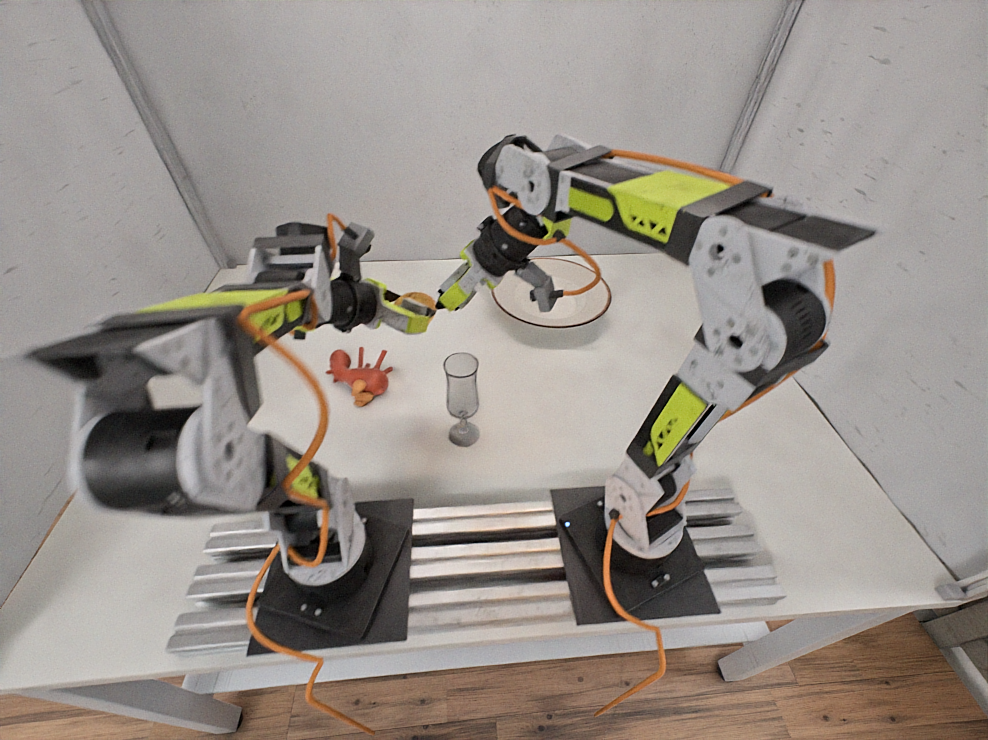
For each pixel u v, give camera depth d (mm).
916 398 663
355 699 1081
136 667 535
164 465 222
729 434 794
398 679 1110
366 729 715
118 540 642
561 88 926
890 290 696
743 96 969
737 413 829
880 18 694
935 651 1179
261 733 1035
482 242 520
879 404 721
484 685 1104
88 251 744
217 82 871
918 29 641
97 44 789
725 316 300
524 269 537
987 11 564
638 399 850
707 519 661
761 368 297
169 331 230
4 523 591
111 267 788
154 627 565
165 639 555
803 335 289
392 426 794
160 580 604
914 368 664
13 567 598
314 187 1033
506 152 442
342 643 514
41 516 643
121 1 778
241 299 312
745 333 292
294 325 371
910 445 679
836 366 803
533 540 609
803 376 874
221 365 249
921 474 660
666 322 1019
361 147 980
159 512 274
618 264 1193
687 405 361
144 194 886
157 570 613
